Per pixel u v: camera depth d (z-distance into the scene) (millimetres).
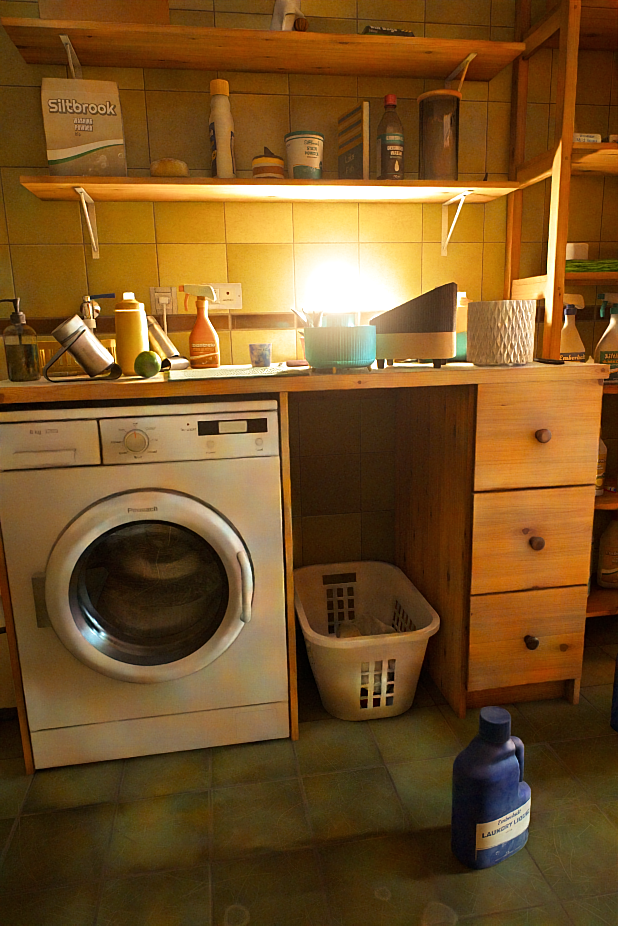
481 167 1920
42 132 1708
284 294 1903
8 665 1656
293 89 1788
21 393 1268
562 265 1713
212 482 1386
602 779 1407
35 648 1399
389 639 1537
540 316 2052
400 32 1663
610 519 2255
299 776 1443
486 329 1470
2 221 1736
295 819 1315
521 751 1221
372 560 2044
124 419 1324
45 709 1432
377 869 1189
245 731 1530
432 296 1453
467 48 1640
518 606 1567
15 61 1663
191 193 1690
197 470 1375
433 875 1174
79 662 1422
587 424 1493
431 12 1805
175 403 1354
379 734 1583
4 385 1314
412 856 1216
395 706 1640
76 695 1438
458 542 1564
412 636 1546
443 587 1687
